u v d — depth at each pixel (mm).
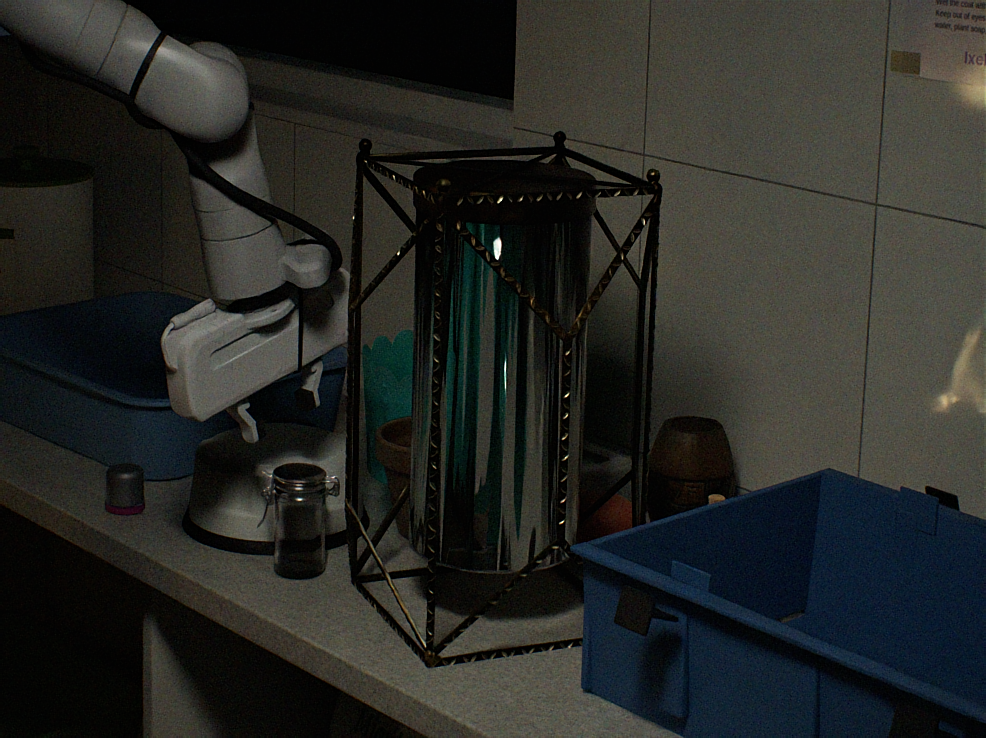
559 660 1771
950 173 1865
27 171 2676
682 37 2088
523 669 1751
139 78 1751
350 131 2505
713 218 2084
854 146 1942
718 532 1784
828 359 1994
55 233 2640
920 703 1443
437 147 2388
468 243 1676
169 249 2830
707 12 2059
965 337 1873
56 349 2493
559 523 1723
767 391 2056
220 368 1831
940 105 1865
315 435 2090
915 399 1922
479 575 1955
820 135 1971
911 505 1796
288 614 1848
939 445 1908
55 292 2655
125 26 1751
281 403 2262
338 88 2644
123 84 1759
